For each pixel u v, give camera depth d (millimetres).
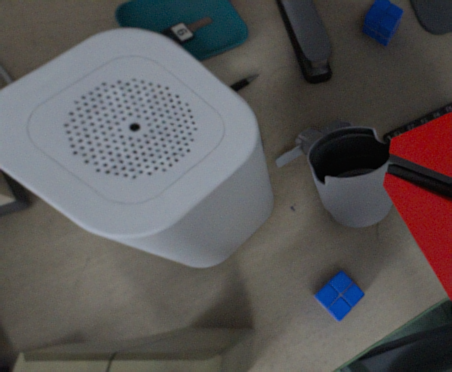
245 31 563
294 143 556
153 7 548
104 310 462
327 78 583
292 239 525
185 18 557
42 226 468
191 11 561
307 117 570
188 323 477
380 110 600
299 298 511
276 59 579
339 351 508
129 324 464
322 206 545
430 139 85
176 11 556
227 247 446
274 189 535
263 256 512
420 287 552
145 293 474
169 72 297
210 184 286
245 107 305
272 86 568
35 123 271
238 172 301
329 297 482
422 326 1281
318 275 523
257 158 321
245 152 297
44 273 459
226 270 499
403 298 543
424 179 89
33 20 516
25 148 266
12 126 268
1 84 492
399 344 1055
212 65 554
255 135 302
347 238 543
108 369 242
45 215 471
